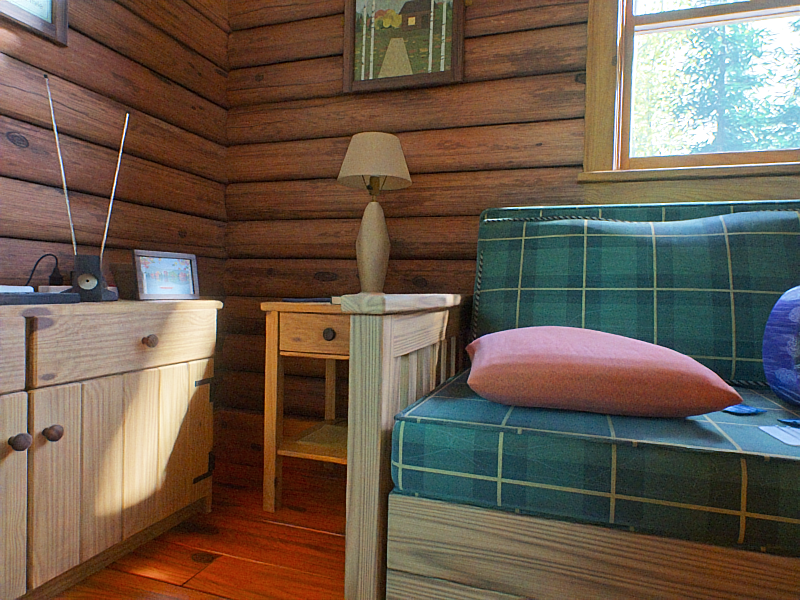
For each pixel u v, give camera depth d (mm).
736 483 687
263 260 2038
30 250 1355
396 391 981
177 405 1303
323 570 1180
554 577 778
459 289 1771
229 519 1424
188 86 1898
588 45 1606
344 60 1865
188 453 1346
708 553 713
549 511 770
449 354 1394
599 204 1604
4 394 924
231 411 2097
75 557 1045
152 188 1726
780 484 671
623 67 1639
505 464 783
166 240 1796
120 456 1142
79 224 1477
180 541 1296
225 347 2083
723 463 696
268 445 1473
